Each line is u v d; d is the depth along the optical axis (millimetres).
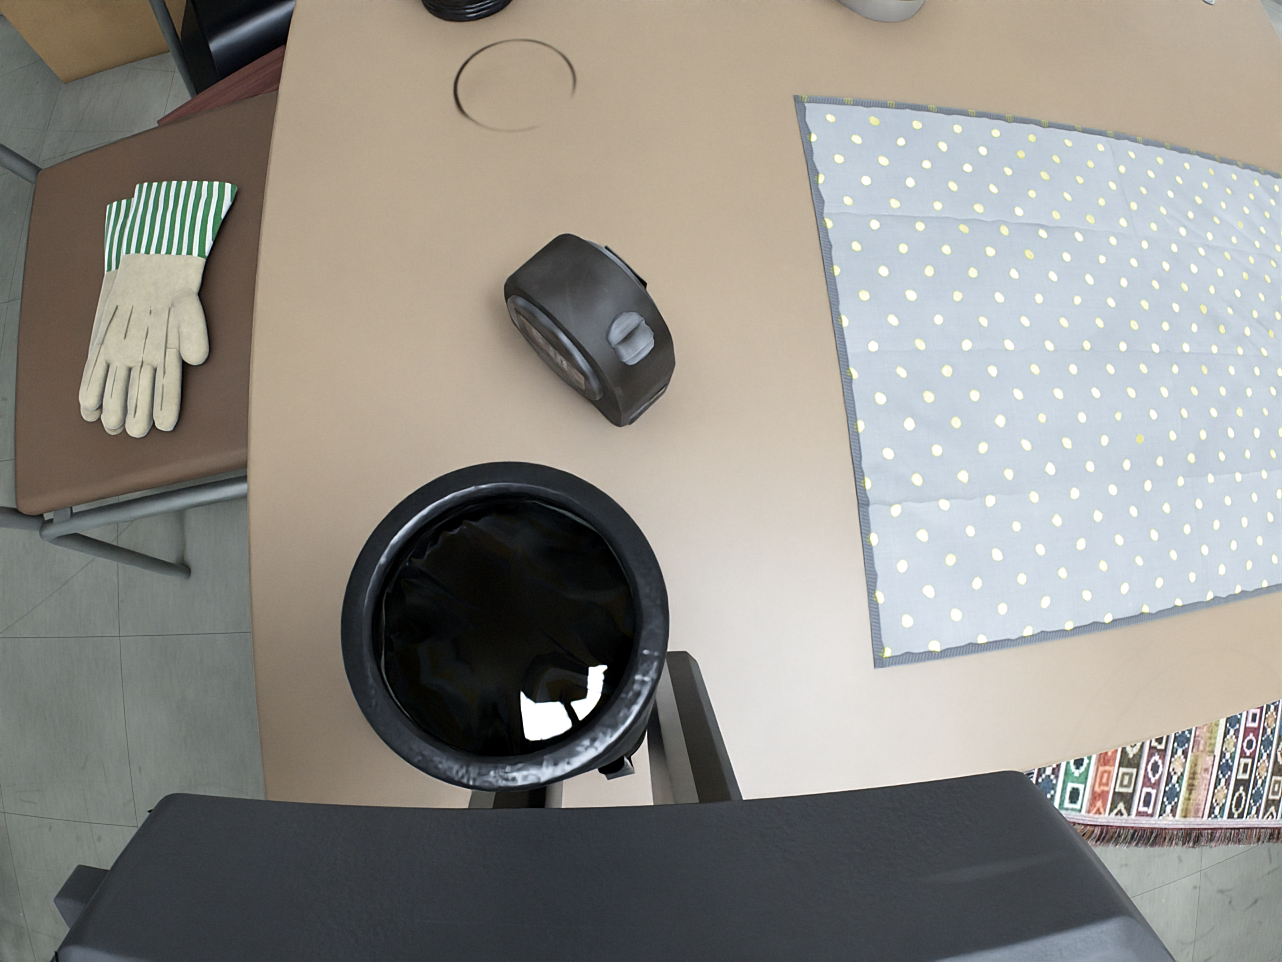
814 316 330
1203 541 329
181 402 590
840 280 332
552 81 338
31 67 1097
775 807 66
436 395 313
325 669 294
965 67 359
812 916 53
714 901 55
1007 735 310
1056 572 321
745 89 345
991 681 313
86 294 596
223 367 597
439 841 62
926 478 322
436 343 316
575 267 257
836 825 64
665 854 61
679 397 320
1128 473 330
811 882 57
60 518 600
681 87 342
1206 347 345
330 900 54
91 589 984
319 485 304
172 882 53
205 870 55
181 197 589
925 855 59
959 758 307
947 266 337
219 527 1013
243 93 760
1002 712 311
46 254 598
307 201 321
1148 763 1059
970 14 366
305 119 327
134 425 563
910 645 312
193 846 57
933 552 318
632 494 313
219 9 792
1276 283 358
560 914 54
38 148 1074
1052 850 57
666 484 315
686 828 64
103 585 986
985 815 63
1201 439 337
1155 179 359
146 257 579
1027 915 51
